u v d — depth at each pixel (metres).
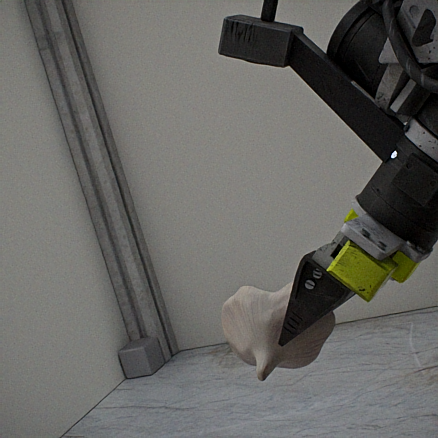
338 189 1.430
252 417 1.243
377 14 0.748
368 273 0.686
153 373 1.493
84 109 1.471
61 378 1.380
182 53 1.452
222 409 1.294
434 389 1.169
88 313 1.459
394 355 1.301
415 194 0.719
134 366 1.494
